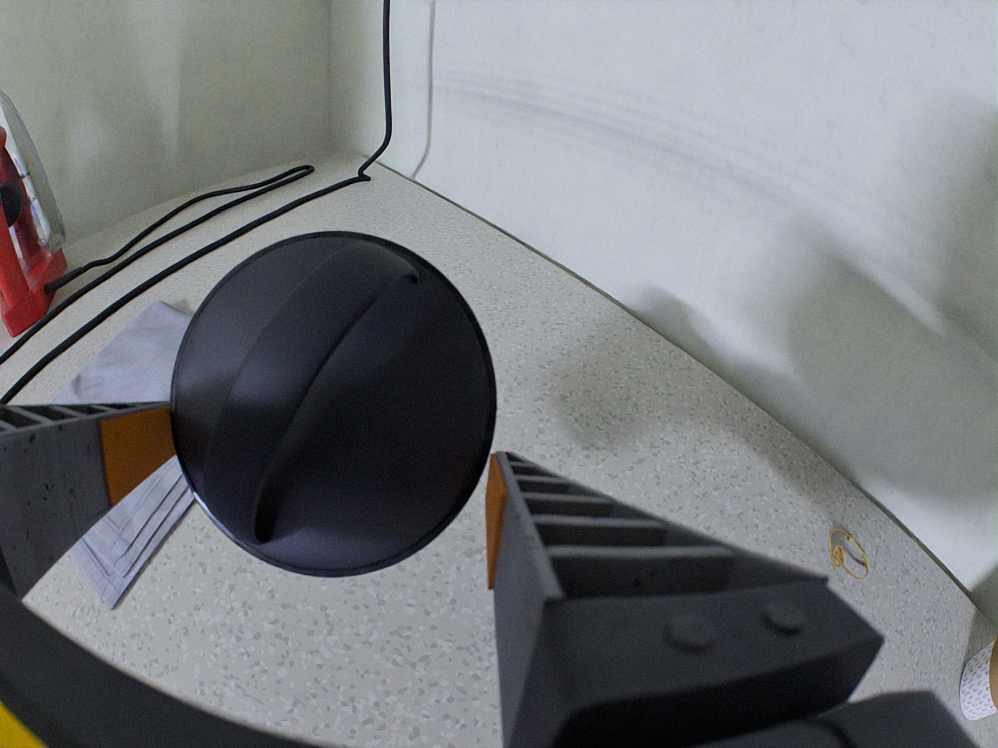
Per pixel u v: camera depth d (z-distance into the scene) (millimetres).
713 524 177
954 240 122
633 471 196
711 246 239
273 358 65
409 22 359
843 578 153
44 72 221
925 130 112
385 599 143
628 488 189
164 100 401
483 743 109
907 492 178
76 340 221
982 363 125
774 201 196
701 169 222
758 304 229
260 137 542
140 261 304
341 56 499
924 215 131
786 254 203
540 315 277
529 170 331
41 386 185
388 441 90
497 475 81
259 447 64
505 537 65
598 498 70
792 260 201
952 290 131
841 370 199
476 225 368
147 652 105
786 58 151
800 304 207
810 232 187
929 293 143
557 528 57
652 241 271
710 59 183
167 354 216
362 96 494
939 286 137
